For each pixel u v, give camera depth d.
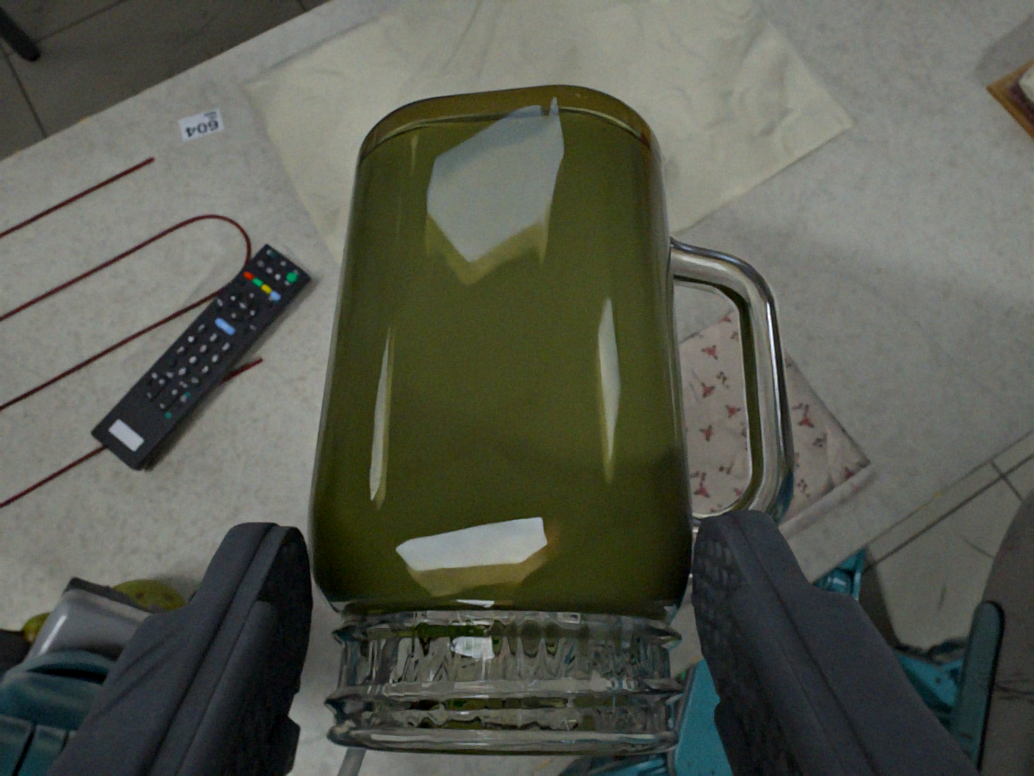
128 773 0.076
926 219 0.592
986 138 0.613
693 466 0.530
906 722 0.082
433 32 0.646
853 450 0.537
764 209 0.596
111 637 0.319
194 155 0.613
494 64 0.636
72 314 0.574
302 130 0.619
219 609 0.099
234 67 0.638
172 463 0.540
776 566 0.109
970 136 0.614
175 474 0.538
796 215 0.594
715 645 0.121
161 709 0.084
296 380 0.558
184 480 0.537
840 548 0.520
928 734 0.081
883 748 0.079
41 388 0.555
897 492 0.531
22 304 0.577
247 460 0.541
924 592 1.238
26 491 0.532
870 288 0.576
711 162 0.607
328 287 0.579
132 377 0.559
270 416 0.550
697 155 0.609
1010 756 0.290
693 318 0.570
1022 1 0.652
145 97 0.630
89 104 1.519
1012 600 0.322
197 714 0.084
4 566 0.521
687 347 0.559
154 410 0.529
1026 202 0.596
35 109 1.517
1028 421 0.545
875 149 0.611
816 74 0.627
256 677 0.094
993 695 0.311
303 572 0.126
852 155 0.609
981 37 0.642
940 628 1.221
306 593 0.129
